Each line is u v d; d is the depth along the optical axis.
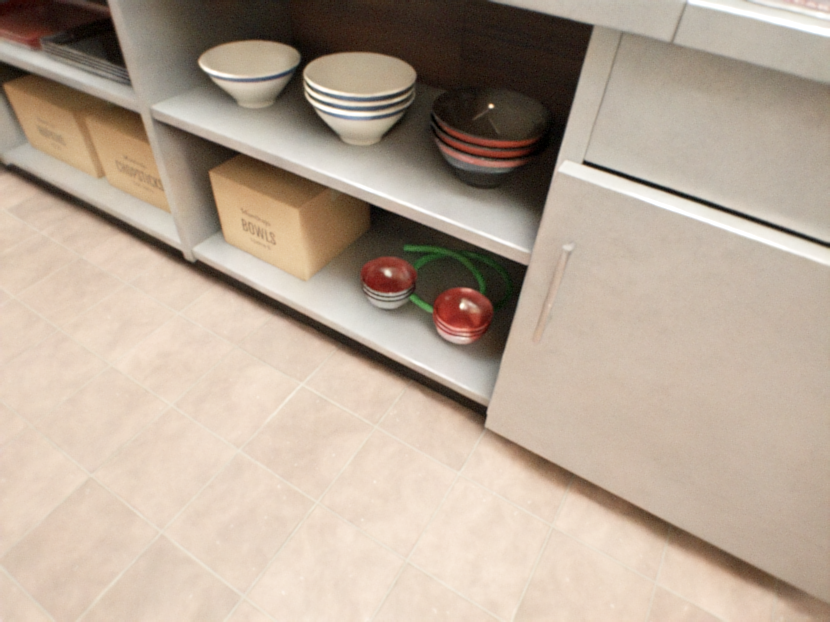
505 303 1.176
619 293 0.667
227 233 1.267
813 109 0.471
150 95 1.008
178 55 1.024
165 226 1.330
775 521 0.754
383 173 0.879
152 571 0.879
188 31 1.020
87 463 1.011
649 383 0.728
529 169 0.916
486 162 0.766
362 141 0.936
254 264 1.244
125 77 1.054
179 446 1.050
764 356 0.611
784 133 0.495
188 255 1.288
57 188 1.621
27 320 1.264
